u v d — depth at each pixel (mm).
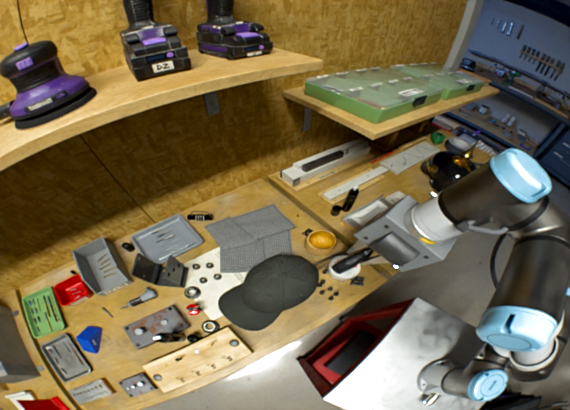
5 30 157
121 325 545
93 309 566
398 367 478
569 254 145
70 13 215
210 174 750
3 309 474
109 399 386
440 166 836
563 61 1495
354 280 656
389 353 506
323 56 594
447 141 1073
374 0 482
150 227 739
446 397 400
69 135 228
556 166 2022
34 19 180
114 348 497
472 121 2608
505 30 1788
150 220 753
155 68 276
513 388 859
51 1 169
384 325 1296
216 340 505
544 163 2147
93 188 536
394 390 434
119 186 581
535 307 121
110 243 686
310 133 862
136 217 705
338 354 958
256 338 549
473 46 2298
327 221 794
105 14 256
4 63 142
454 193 227
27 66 161
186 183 721
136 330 497
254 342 541
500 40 1955
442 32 735
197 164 685
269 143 787
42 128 216
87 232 625
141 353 498
